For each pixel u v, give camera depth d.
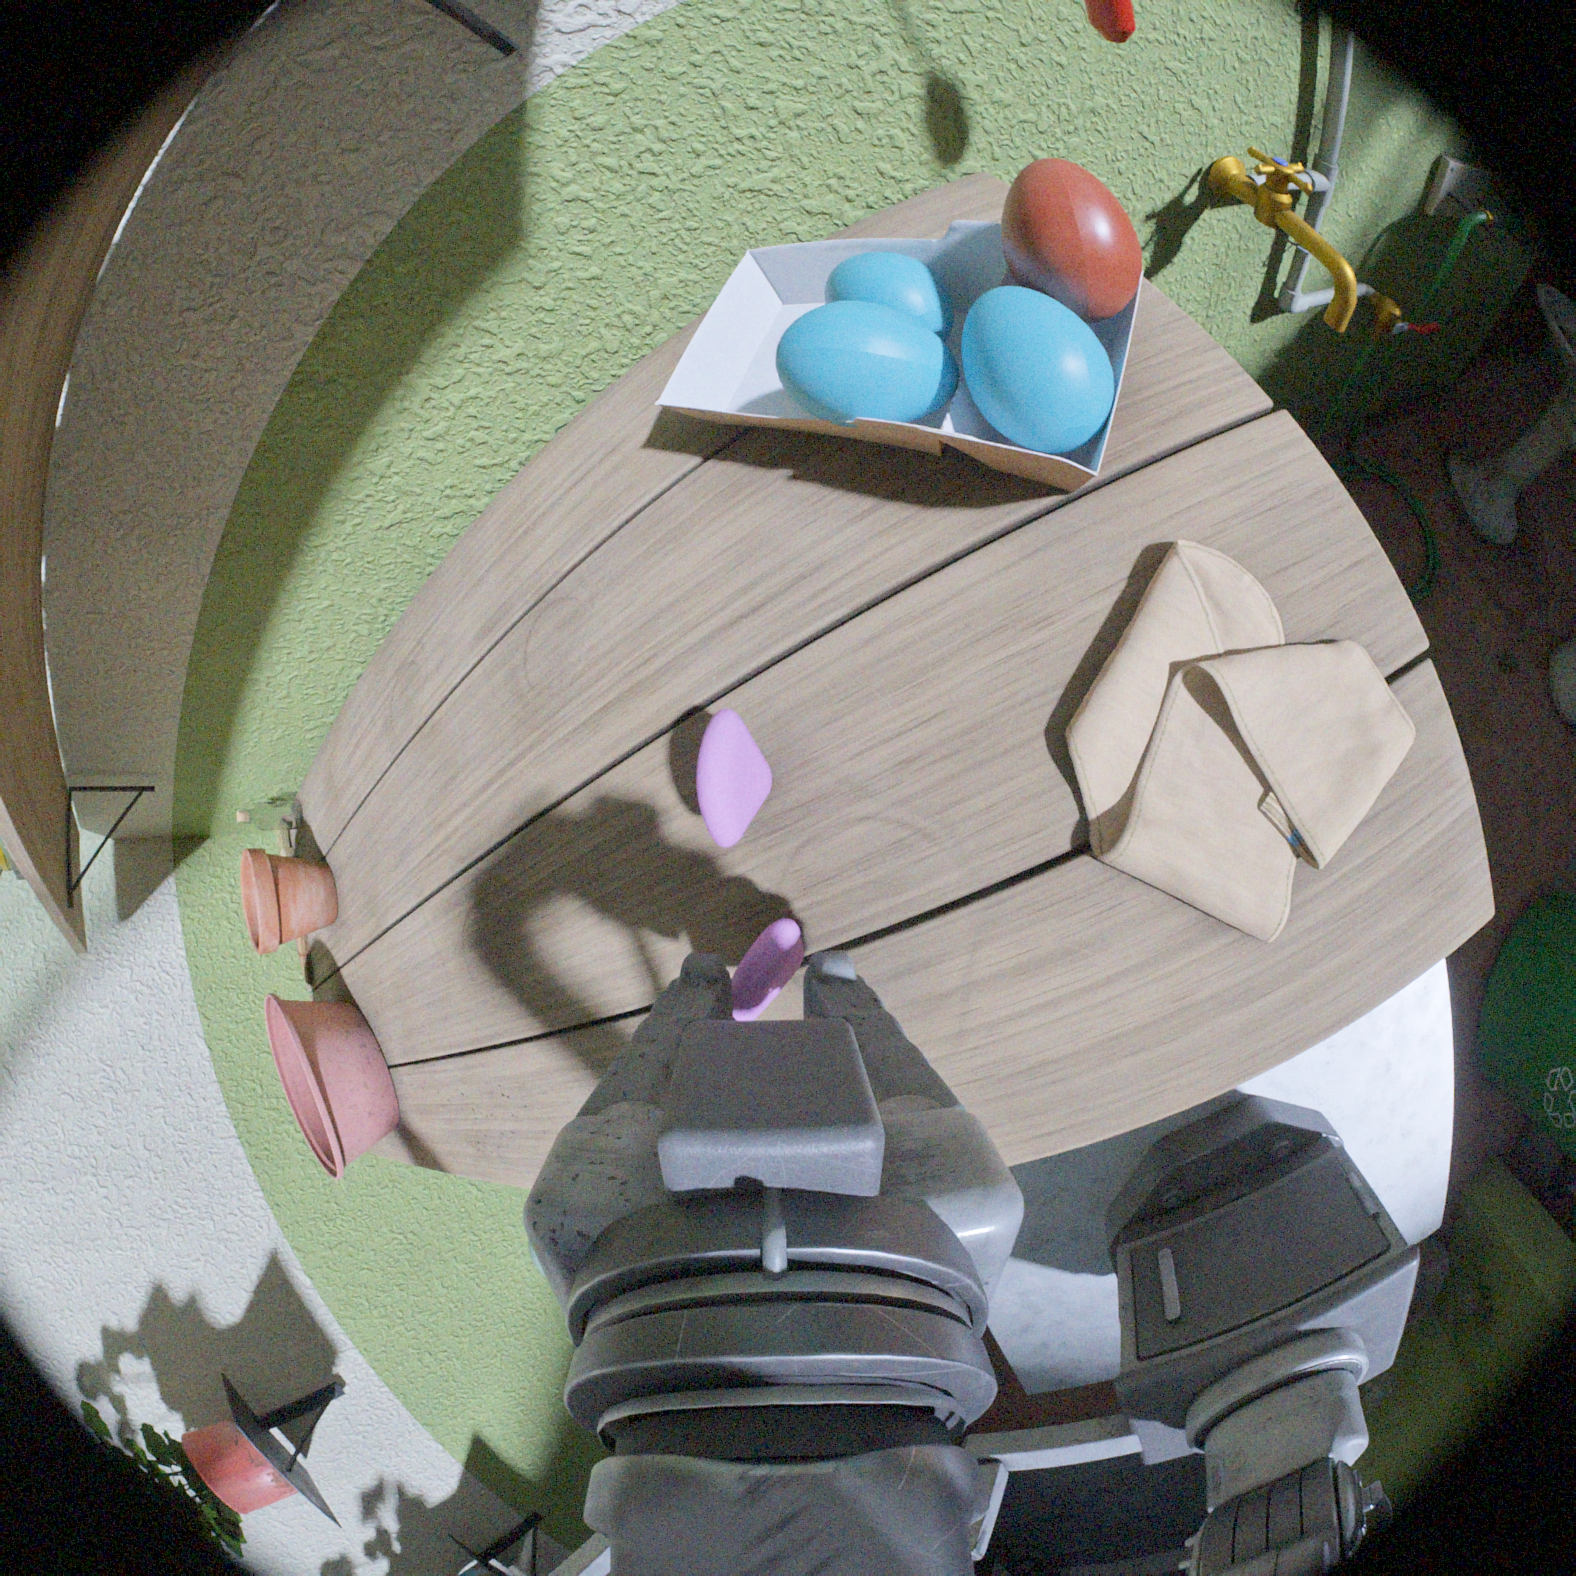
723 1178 0.062
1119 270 0.113
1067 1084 0.195
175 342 0.088
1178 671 0.172
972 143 0.171
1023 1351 0.346
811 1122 0.066
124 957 0.339
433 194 0.123
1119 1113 0.183
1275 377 0.454
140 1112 0.267
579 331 0.265
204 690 0.336
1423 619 0.569
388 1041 0.453
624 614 0.293
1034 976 0.203
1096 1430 0.146
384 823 0.427
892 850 0.230
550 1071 0.327
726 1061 0.081
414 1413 0.307
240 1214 0.325
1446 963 0.534
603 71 0.089
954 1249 0.060
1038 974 0.203
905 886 0.227
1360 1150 0.226
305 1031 0.390
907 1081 0.126
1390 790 0.133
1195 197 0.184
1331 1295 0.100
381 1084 0.440
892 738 0.230
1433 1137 0.180
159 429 0.124
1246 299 0.306
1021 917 0.206
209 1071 0.401
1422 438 0.477
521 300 0.222
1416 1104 0.202
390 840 0.421
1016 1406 0.864
